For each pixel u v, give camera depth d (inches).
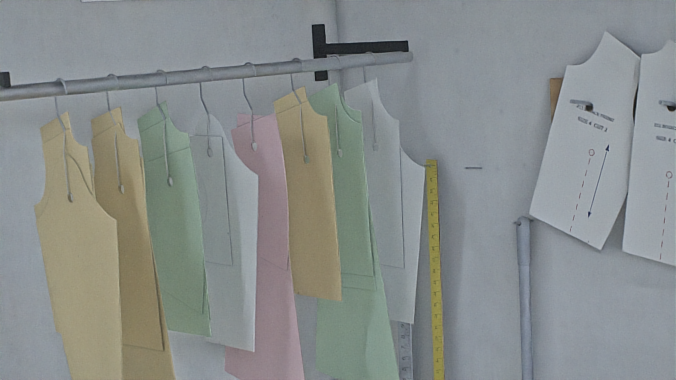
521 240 90.71
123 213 78.71
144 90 91.74
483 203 95.34
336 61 90.84
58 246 78.01
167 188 81.37
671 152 79.30
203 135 84.21
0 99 71.90
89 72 88.27
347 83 105.40
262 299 88.22
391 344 91.02
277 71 86.83
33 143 85.46
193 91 94.98
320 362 97.85
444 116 97.18
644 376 86.08
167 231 82.13
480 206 95.63
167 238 82.26
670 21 80.36
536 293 92.55
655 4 81.04
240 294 83.55
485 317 96.96
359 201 91.19
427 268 101.18
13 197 84.64
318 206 88.98
